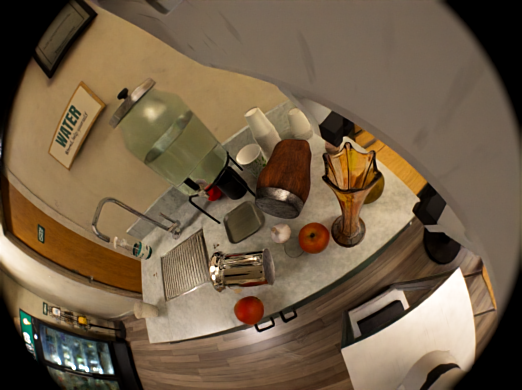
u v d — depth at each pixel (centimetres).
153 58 31.6
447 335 11.5
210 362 103.5
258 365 89.8
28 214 32.9
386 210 32.2
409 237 88.4
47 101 16.7
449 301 17.1
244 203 52.9
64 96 21.4
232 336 112.4
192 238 57.6
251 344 102.7
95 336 130.0
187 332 38.9
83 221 55.0
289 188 34.8
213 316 38.9
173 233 60.1
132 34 22.5
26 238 35.5
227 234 49.6
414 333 19.5
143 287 57.9
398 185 32.9
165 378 101.8
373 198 31.2
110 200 38.7
